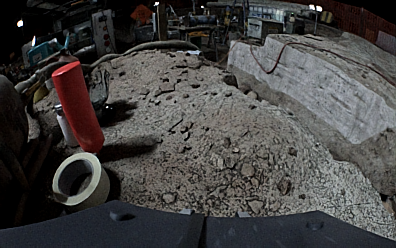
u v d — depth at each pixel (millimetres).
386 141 504
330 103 883
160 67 594
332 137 884
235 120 328
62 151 300
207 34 7111
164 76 554
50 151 263
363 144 674
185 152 318
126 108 441
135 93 513
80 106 217
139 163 294
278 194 231
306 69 1011
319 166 272
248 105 372
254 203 225
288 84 1184
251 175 248
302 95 1089
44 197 195
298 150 269
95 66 619
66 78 180
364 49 1862
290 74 1143
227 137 300
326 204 209
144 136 352
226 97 413
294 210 213
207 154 298
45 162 264
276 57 1203
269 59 1283
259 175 247
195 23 2839
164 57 633
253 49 1441
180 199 238
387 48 2708
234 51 1656
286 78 1186
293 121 329
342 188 226
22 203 133
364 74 694
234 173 260
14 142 161
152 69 605
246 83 1609
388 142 486
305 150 277
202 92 450
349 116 763
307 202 221
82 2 3078
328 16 3417
